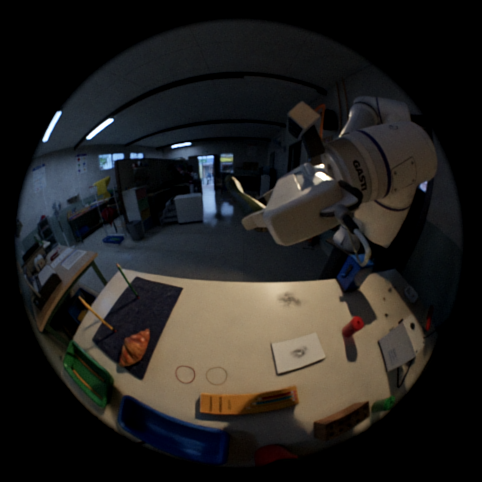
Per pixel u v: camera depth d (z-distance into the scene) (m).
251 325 0.295
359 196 0.069
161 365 0.177
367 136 0.065
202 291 0.386
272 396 0.130
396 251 1.838
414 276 0.377
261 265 1.639
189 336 0.257
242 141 5.962
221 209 3.672
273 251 1.914
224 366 0.201
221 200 4.544
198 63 0.564
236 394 0.141
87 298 0.620
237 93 1.575
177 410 0.091
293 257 1.789
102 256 1.563
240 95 1.657
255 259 1.743
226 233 2.376
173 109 1.909
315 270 1.541
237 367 0.201
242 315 0.321
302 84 0.903
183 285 0.400
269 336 0.266
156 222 2.857
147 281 0.389
